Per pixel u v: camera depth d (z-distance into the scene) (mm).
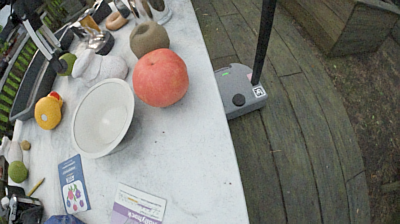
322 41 1011
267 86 1041
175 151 219
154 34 242
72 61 321
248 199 779
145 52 253
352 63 972
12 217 123
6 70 820
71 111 293
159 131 236
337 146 771
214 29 1367
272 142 885
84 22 329
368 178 608
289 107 952
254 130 937
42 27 251
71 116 287
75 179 222
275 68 1088
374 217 459
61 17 2543
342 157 733
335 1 679
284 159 829
